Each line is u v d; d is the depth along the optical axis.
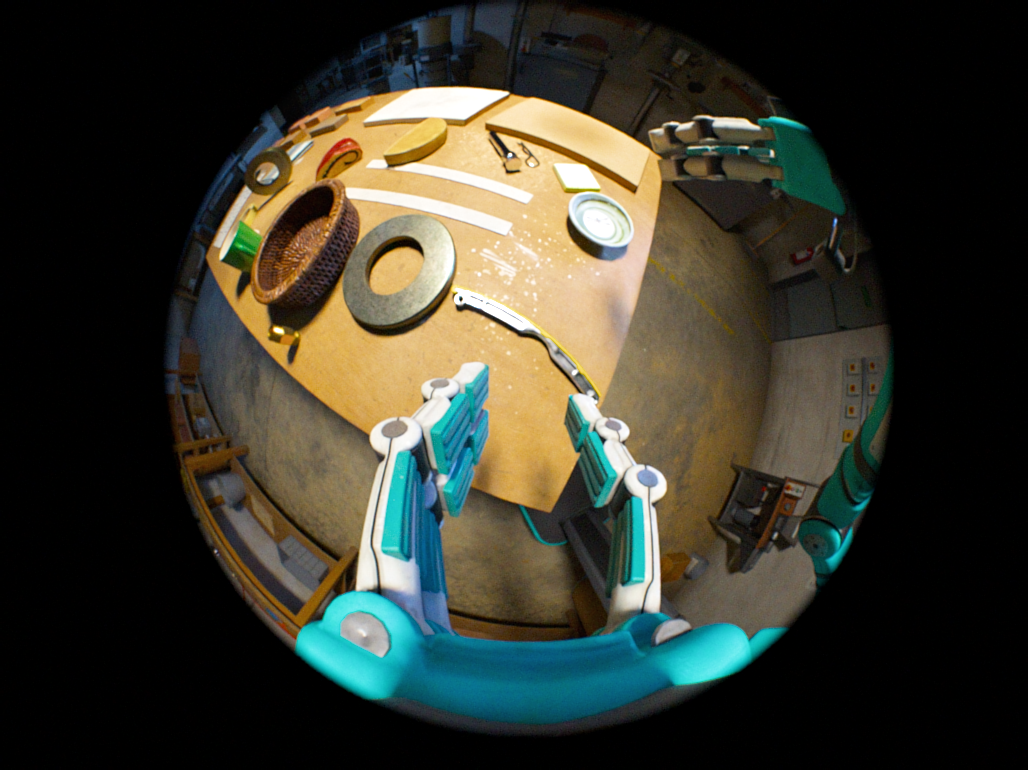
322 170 0.162
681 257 1.324
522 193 0.239
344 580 0.631
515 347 0.230
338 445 0.915
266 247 0.130
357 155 0.190
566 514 0.829
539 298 0.237
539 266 0.239
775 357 1.469
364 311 0.190
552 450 0.230
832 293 0.636
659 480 0.055
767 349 1.519
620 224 0.248
